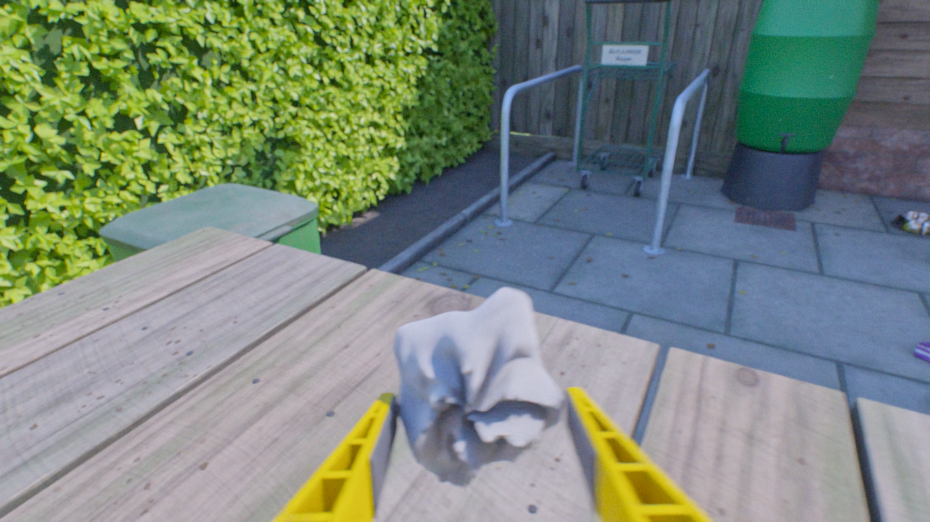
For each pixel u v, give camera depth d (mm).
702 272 1966
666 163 1963
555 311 1736
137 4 1422
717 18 2705
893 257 2048
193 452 272
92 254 1513
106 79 1435
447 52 2910
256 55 1825
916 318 1654
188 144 1700
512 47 3300
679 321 1666
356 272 456
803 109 2280
